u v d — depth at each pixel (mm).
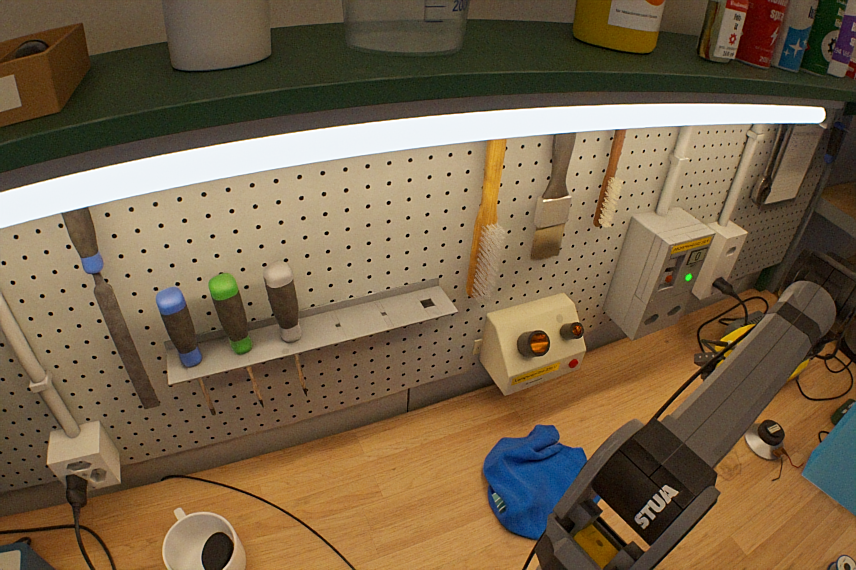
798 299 381
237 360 558
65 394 532
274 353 571
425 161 567
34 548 598
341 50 355
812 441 847
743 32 490
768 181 871
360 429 852
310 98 285
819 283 383
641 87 384
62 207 315
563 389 947
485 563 674
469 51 371
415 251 640
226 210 499
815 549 665
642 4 402
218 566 598
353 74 299
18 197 296
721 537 699
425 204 603
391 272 644
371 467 794
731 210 874
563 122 465
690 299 1158
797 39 504
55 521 641
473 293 700
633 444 321
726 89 428
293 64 318
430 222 623
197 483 738
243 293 567
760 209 953
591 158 672
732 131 772
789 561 654
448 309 651
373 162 540
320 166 517
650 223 765
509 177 632
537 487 747
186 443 668
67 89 265
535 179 653
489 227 627
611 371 990
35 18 344
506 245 703
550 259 761
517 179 640
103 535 641
